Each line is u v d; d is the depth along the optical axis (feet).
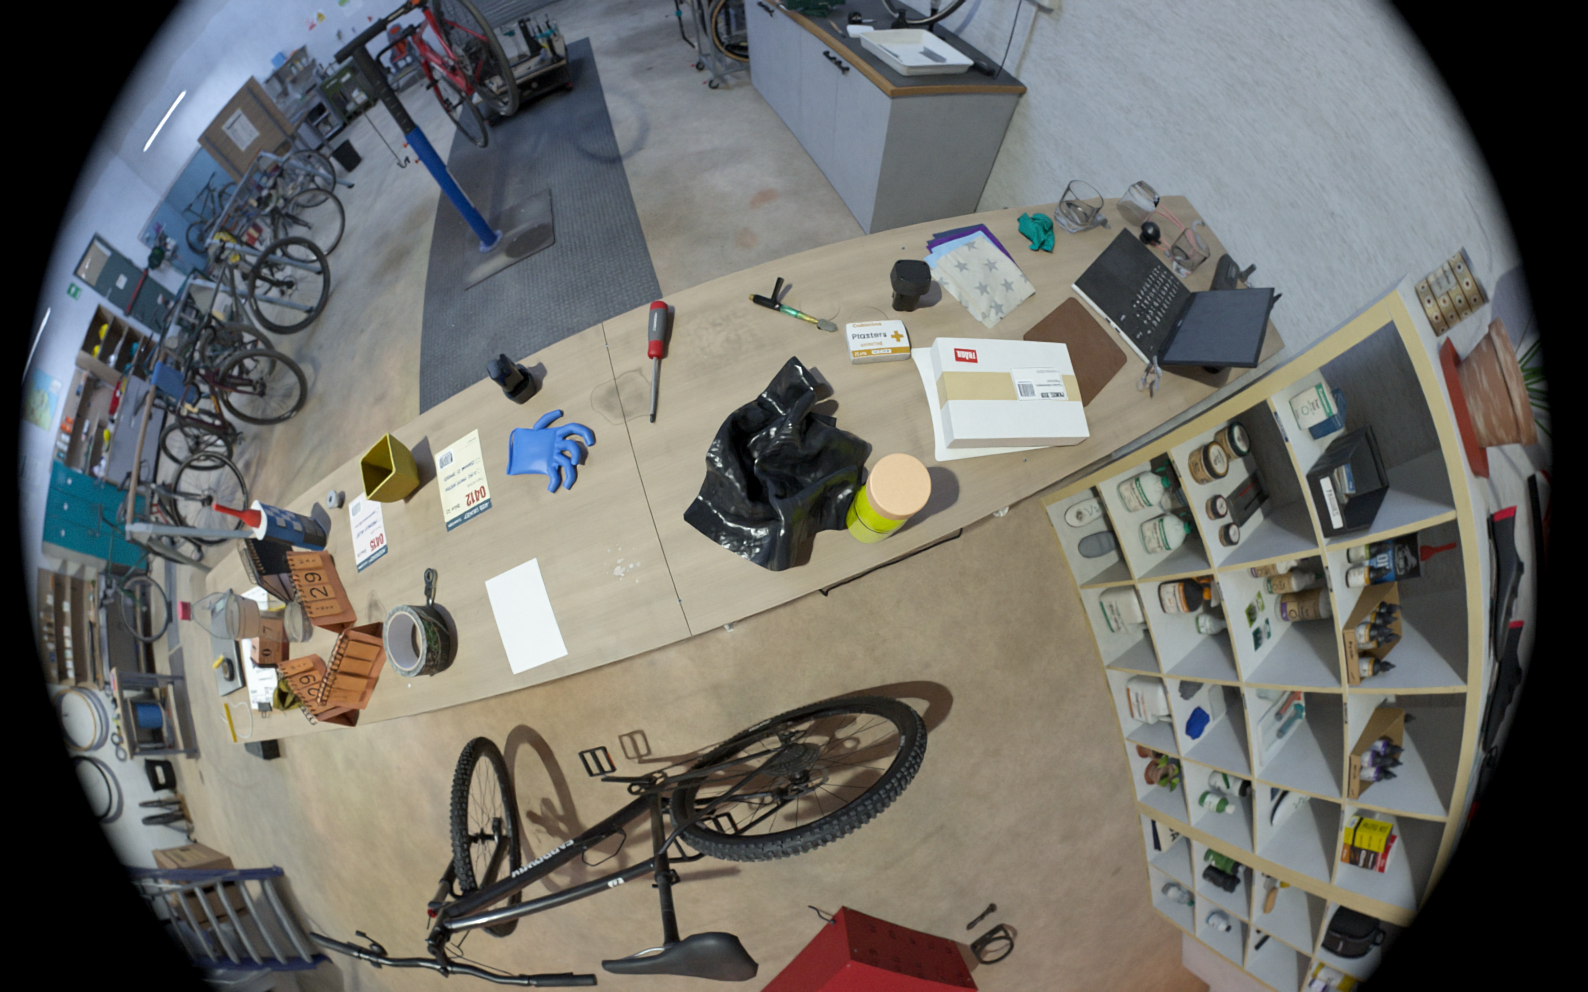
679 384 2.206
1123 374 2.186
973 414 1.923
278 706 1.596
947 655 4.881
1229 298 1.942
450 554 2.002
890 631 4.983
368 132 9.662
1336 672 1.468
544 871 2.503
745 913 4.017
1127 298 2.268
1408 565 1.044
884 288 2.334
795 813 4.425
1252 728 2.238
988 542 5.213
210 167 6.123
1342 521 1.389
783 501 1.779
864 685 4.828
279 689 1.644
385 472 2.033
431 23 2.786
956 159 5.083
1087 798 4.229
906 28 4.033
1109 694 4.571
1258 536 2.530
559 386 2.230
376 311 6.626
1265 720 2.227
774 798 3.350
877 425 2.126
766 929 3.937
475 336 6.225
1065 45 2.989
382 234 7.351
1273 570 2.317
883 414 2.140
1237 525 2.624
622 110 7.815
